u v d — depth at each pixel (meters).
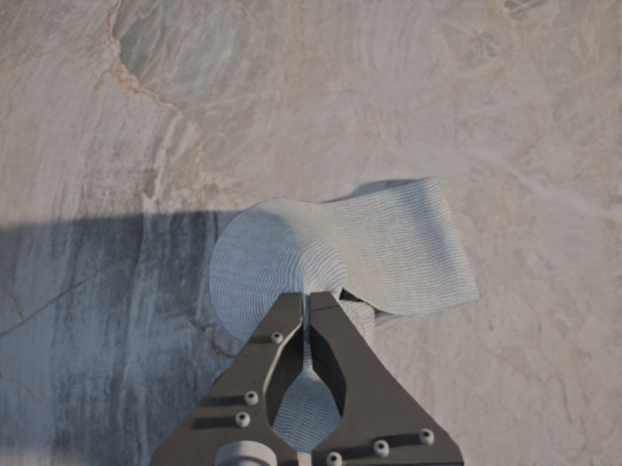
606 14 0.324
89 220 0.306
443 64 0.320
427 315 0.289
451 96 0.316
